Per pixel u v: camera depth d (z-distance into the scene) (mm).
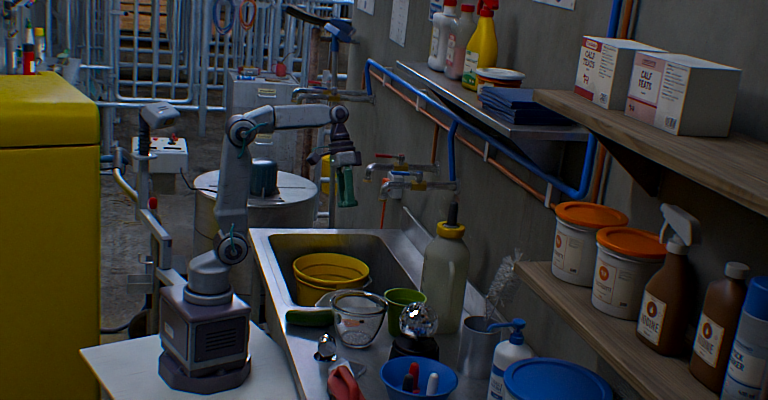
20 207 2741
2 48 5216
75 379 3006
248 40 6370
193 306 2111
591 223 1620
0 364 2848
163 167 3503
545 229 2116
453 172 2665
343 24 3783
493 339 2154
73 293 2915
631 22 1762
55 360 2947
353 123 3998
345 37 3796
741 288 1278
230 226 2111
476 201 2546
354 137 3975
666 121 1376
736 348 1211
